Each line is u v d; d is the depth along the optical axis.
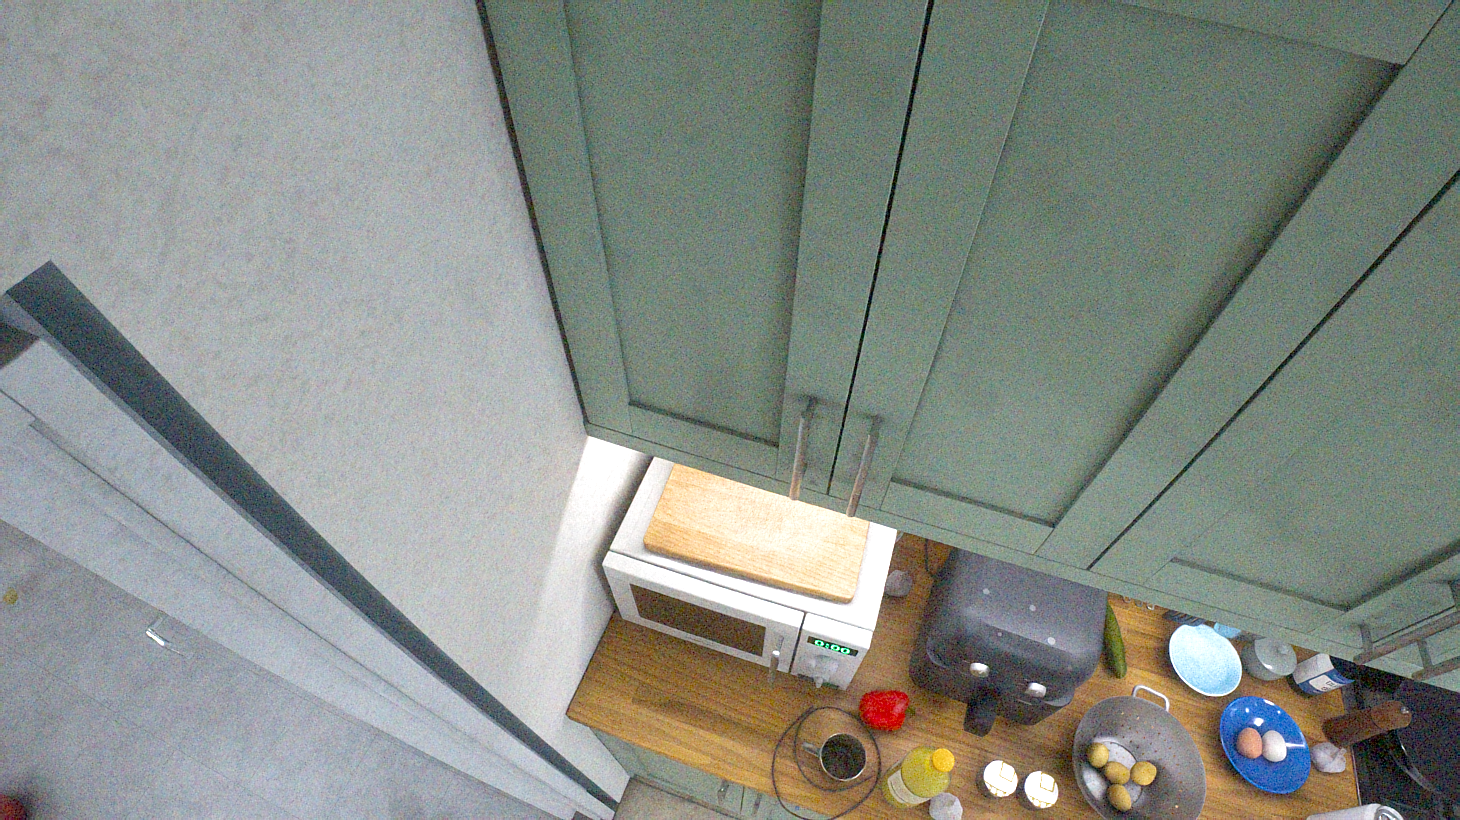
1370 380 0.486
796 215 0.576
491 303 0.659
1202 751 1.173
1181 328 0.525
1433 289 0.417
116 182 0.302
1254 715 1.195
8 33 0.245
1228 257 0.465
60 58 0.265
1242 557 0.712
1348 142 0.373
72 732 1.944
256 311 0.403
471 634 0.798
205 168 0.344
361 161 0.450
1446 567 0.603
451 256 0.578
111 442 0.335
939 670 1.134
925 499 0.821
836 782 1.120
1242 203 0.432
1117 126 0.426
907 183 0.507
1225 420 0.569
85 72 0.276
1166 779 1.113
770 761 1.172
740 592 1.095
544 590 0.982
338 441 0.505
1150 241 0.479
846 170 0.517
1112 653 1.257
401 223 0.507
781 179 0.553
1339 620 0.725
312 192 0.418
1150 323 0.532
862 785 1.147
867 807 1.125
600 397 0.889
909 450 0.771
